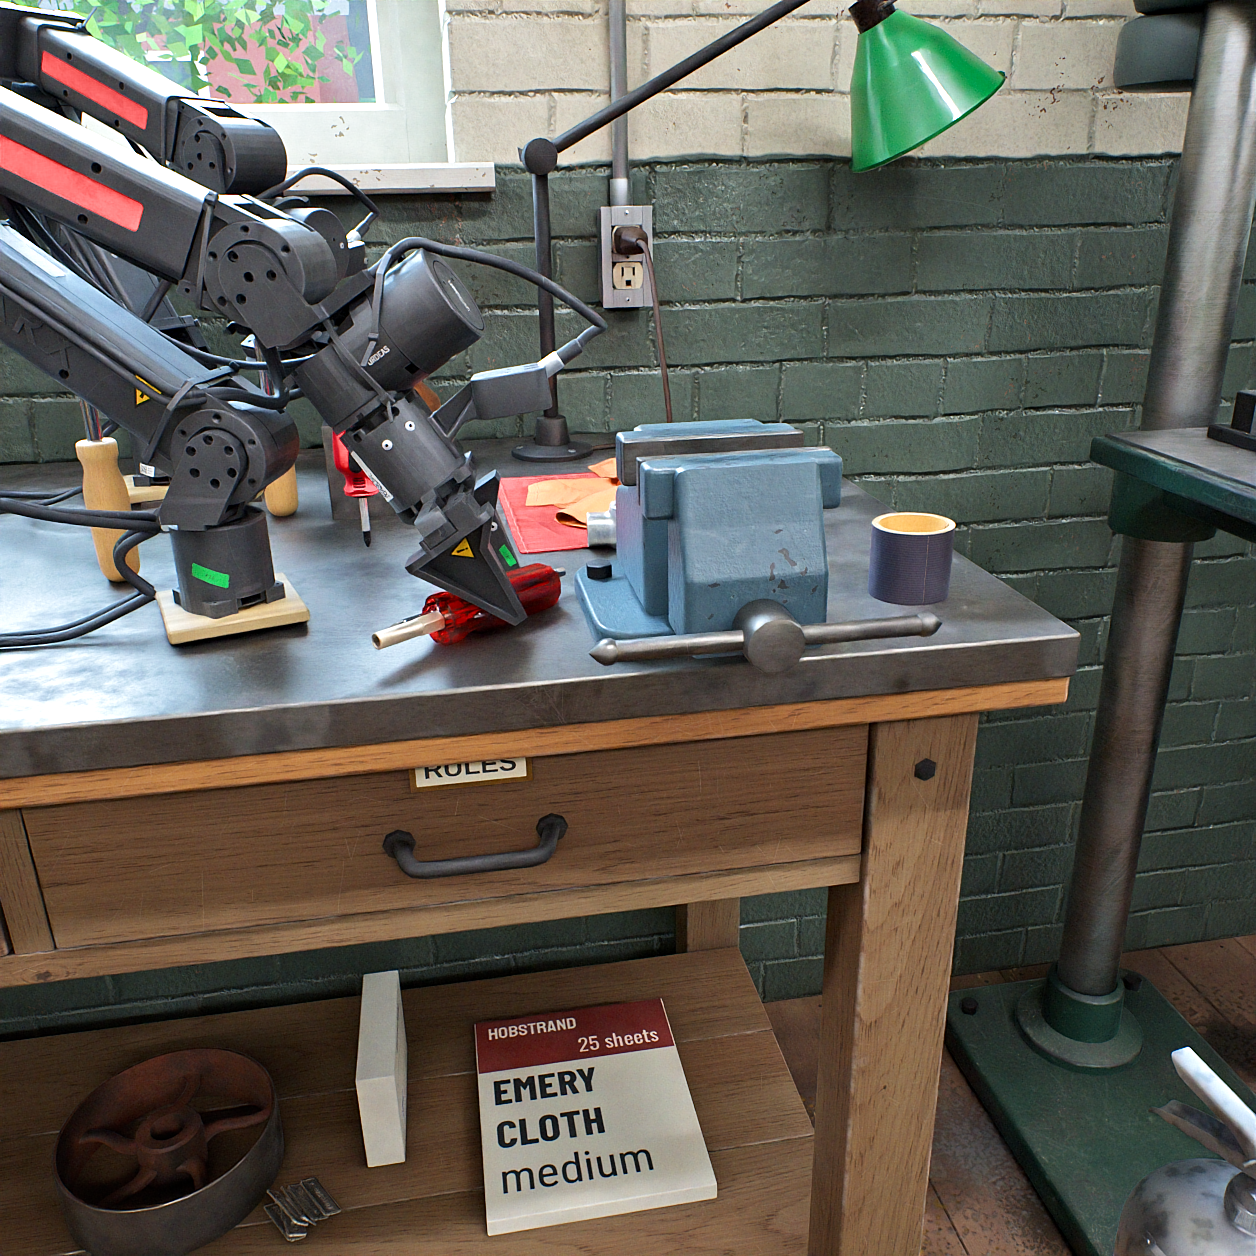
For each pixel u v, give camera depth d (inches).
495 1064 50.27
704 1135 47.24
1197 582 60.99
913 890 31.19
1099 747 53.90
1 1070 51.59
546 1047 51.21
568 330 50.11
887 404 54.07
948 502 56.56
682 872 29.87
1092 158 51.49
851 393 53.55
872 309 52.23
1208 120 43.19
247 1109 49.08
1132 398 56.28
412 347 25.24
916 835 30.51
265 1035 53.42
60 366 26.02
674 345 51.20
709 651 21.86
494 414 26.31
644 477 22.71
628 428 52.23
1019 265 52.72
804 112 48.52
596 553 33.96
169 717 23.84
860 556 33.19
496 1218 42.68
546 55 45.93
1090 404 55.98
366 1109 44.83
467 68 45.58
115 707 24.21
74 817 26.23
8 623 29.22
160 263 25.02
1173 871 68.35
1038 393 55.27
